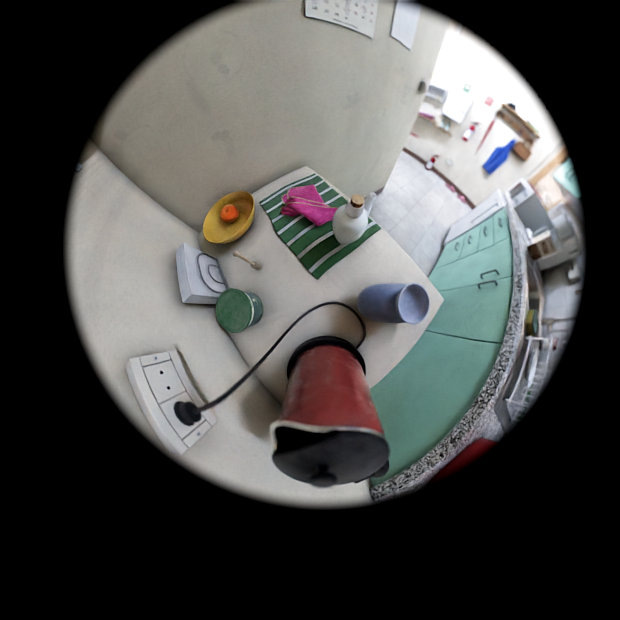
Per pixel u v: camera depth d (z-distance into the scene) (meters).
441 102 0.794
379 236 0.351
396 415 0.181
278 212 0.378
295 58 0.120
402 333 0.246
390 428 0.142
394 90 0.320
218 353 0.167
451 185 1.657
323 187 0.422
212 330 0.198
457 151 1.176
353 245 0.335
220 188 0.328
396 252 0.331
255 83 0.143
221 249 0.329
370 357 0.227
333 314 0.270
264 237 0.346
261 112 0.225
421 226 1.264
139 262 0.093
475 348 0.183
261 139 0.298
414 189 1.527
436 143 1.402
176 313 0.135
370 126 0.495
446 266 0.781
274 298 0.282
